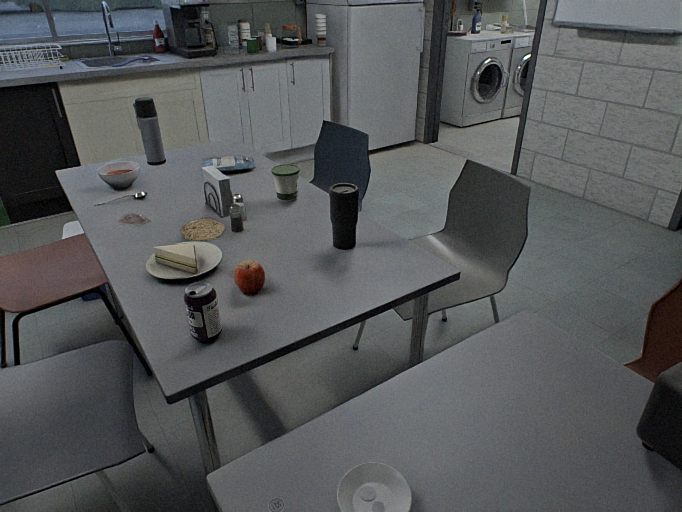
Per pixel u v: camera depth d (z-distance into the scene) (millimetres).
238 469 779
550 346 1025
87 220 1585
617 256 2785
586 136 3343
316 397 1884
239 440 1715
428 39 4276
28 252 1940
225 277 1275
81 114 3132
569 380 939
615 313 2323
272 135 3957
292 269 1305
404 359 2064
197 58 3440
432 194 3599
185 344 1045
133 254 1387
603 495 733
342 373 1996
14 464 1115
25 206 3226
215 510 1220
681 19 2694
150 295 1207
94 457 1108
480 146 4576
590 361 984
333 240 1403
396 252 1378
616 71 3064
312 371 2008
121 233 1501
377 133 4353
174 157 2126
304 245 1420
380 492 732
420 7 4062
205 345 1041
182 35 3558
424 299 1333
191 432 1747
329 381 1957
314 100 4041
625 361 2037
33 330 2266
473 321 2283
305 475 768
